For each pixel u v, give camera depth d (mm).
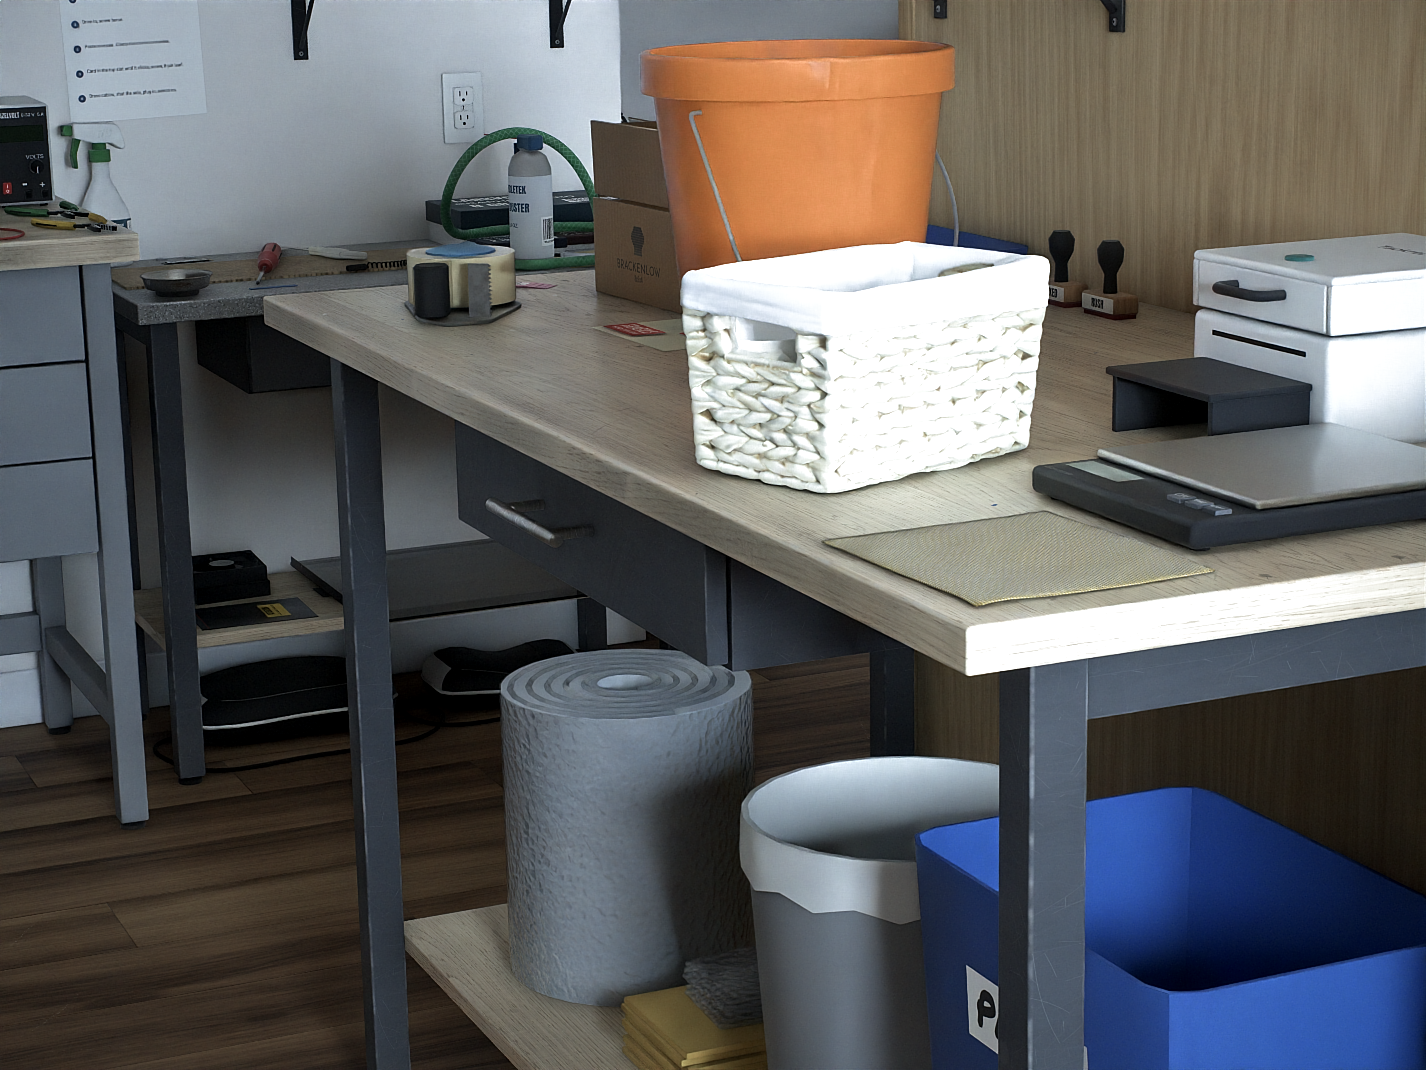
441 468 4772
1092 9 2804
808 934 2325
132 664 3992
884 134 2265
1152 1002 1858
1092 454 2065
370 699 3003
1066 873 1703
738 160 2263
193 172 4497
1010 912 1720
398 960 3079
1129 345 2528
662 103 2312
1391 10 2377
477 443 2496
